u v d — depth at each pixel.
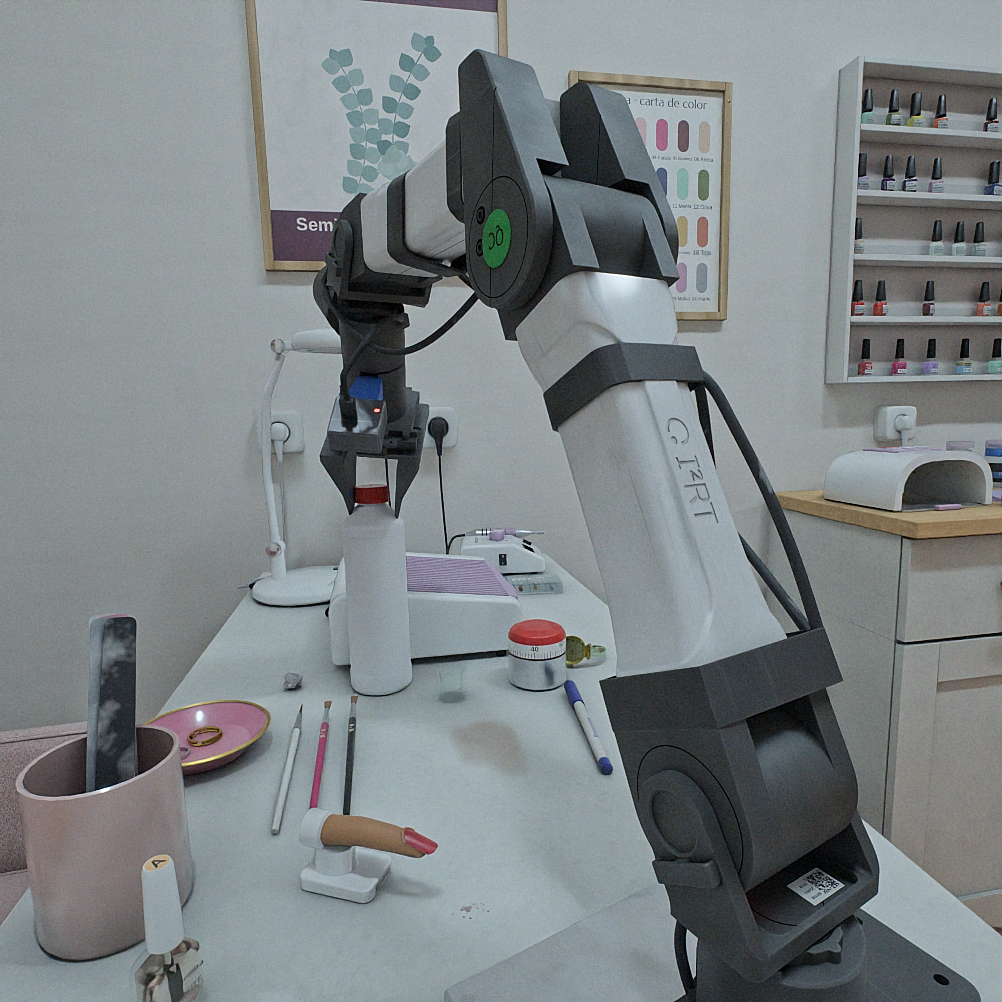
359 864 0.399
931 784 1.112
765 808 0.230
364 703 0.642
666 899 0.357
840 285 1.330
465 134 0.317
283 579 1.035
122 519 1.165
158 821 0.358
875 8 1.302
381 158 1.158
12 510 1.129
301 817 0.462
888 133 1.292
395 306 0.551
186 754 0.538
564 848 0.422
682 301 1.301
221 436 1.177
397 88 1.147
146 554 1.181
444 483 1.267
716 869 0.228
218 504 1.193
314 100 1.124
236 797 0.488
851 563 1.158
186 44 1.083
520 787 0.492
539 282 0.293
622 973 0.311
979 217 1.405
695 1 1.232
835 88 1.309
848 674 1.181
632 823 0.446
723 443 1.369
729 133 1.263
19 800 0.338
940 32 1.335
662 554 0.260
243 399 1.176
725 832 0.234
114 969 0.338
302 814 0.465
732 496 1.390
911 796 1.097
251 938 0.356
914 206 1.370
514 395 1.270
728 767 0.229
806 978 0.229
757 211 1.313
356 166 1.152
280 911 0.375
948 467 1.184
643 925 0.339
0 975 0.336
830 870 0.268
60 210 1.081
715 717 0.232
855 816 0.265
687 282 1.298
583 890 0.385
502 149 0.291
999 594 1.074
